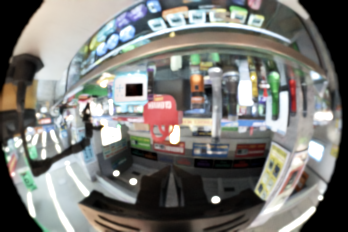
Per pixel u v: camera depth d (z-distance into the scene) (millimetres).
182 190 69
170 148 10056
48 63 133
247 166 7339
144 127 2247
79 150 304
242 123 1419
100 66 244
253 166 7081
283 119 284
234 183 7495
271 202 802
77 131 3074
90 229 889
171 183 8949
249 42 111
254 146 7103
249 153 7317
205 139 8501
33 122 285
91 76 267
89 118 387
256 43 105
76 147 293
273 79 169
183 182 73
